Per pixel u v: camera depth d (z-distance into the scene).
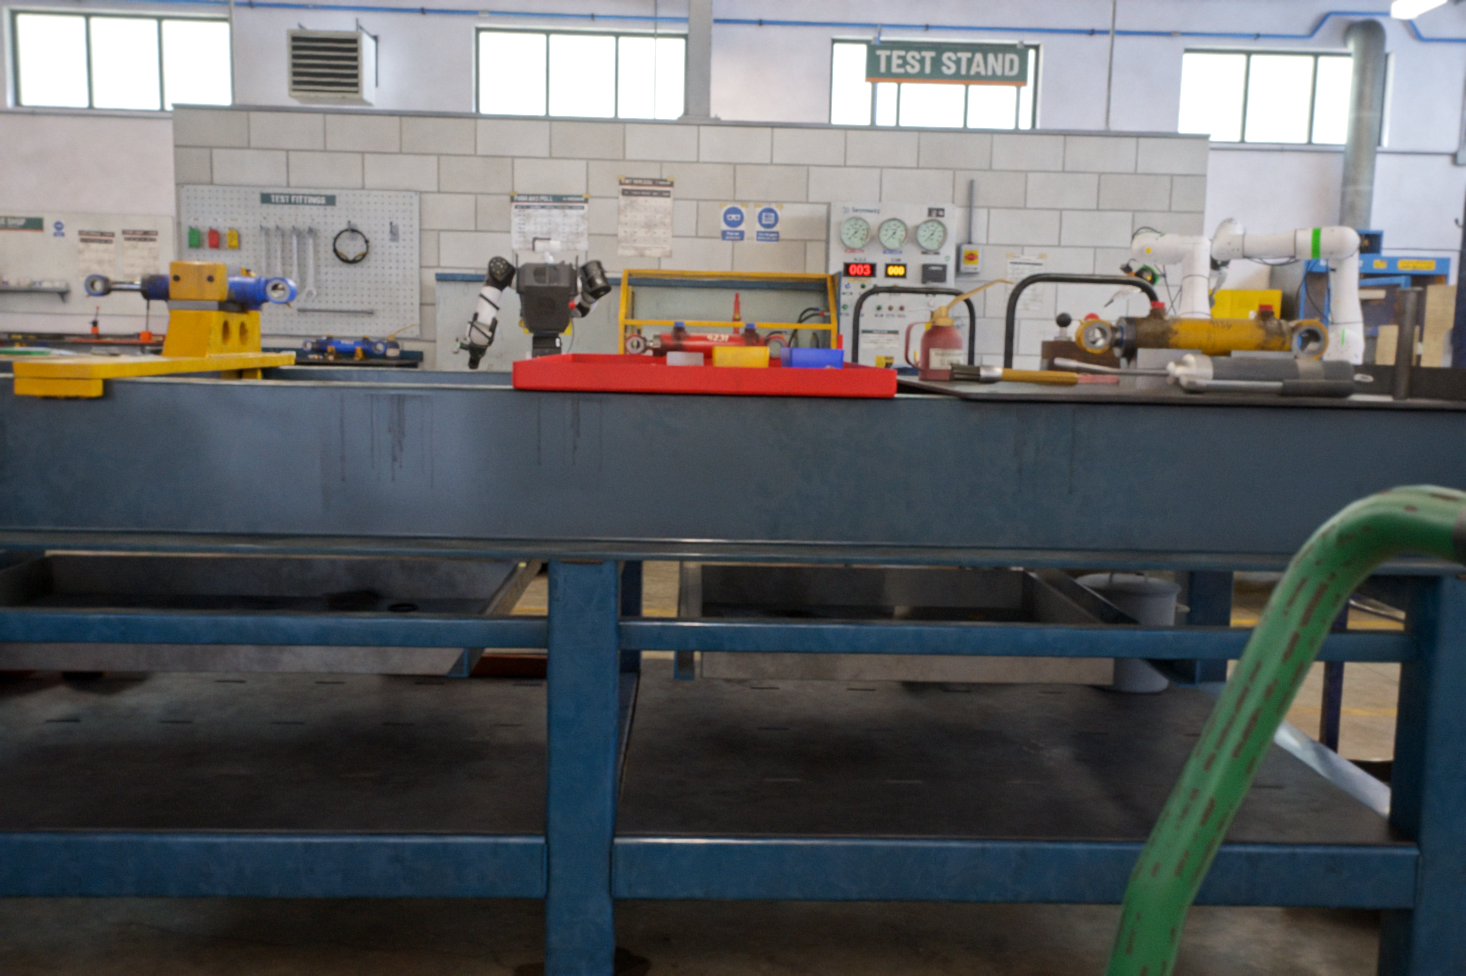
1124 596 2.699
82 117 10.902
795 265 7.172
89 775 2.099
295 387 1.898
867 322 6.882
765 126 7.076
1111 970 0.600
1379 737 3.647
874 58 7.109
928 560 1.869
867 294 4.855
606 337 7.106
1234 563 1.885
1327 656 1.961
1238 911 2.500
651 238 7.129
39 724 2.357
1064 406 1.937
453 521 1.928
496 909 2.428
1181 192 7.192
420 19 10.894
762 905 2.470
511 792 2.059
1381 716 3.857
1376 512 0.547
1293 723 3.760
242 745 2.261
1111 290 7.243
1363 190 10.983
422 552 1.845
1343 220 11.089
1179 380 2.012
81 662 2.157
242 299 2.418
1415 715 1.960
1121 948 0.596
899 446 1.936
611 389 1.889
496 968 2.205
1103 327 2.238
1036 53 11.183
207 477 1.909
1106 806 2.060
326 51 10.299
